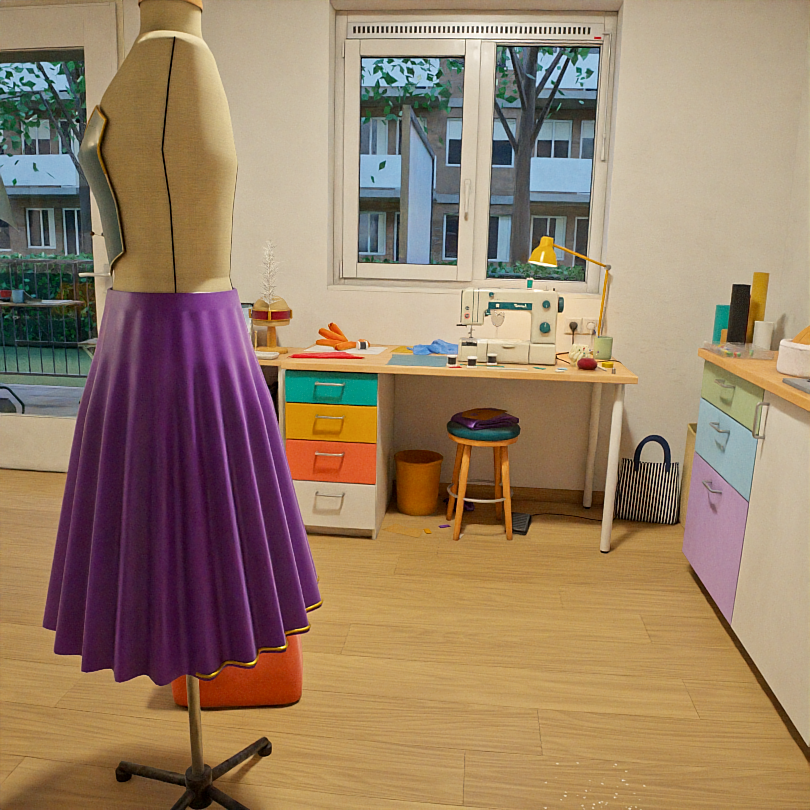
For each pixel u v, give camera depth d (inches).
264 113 130.13
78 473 46.88
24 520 123.25
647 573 109.62
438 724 73.39
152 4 45.08
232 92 129.88
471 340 119.20
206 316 46.42
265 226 134.53
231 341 47.94
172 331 45.13
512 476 140.05
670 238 127.68
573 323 131.33
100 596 45.47
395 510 133.72
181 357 44.90
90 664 45.47
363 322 136.55
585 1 121.44
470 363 112.22
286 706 75.60
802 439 71.39
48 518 124.56
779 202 124.44
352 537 120.77
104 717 72.50
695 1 118.92
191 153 43.62
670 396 133.67
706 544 99.37
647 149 124.88
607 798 63.41
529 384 135.88
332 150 134.40
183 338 45.16
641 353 132.54
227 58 128.67
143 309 45.26
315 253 134.67
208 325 46.40
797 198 121.27
